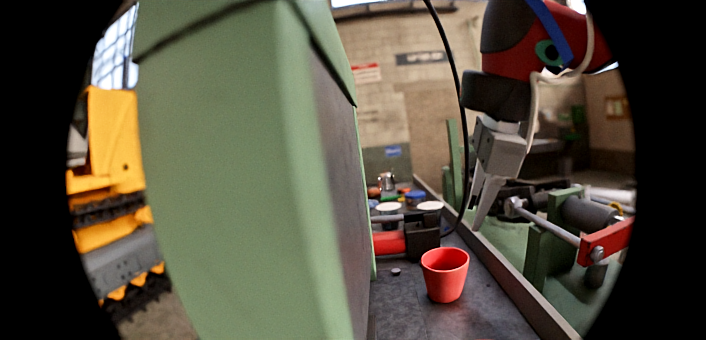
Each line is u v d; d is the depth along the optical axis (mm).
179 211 115
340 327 132
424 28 4271
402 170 4713
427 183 4694
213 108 105
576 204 455
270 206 108
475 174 370
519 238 833
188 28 98
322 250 122
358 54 4493
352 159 365
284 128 102
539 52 194
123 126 1913
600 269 383
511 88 231
